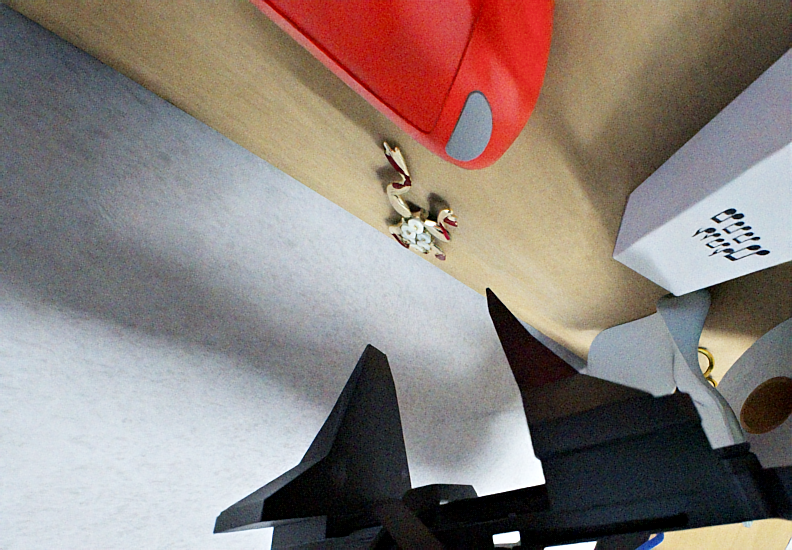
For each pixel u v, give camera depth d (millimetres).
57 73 81
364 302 166
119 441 114
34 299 91
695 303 120
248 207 120
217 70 74
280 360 145
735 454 52
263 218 124
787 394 134
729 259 73
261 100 81
